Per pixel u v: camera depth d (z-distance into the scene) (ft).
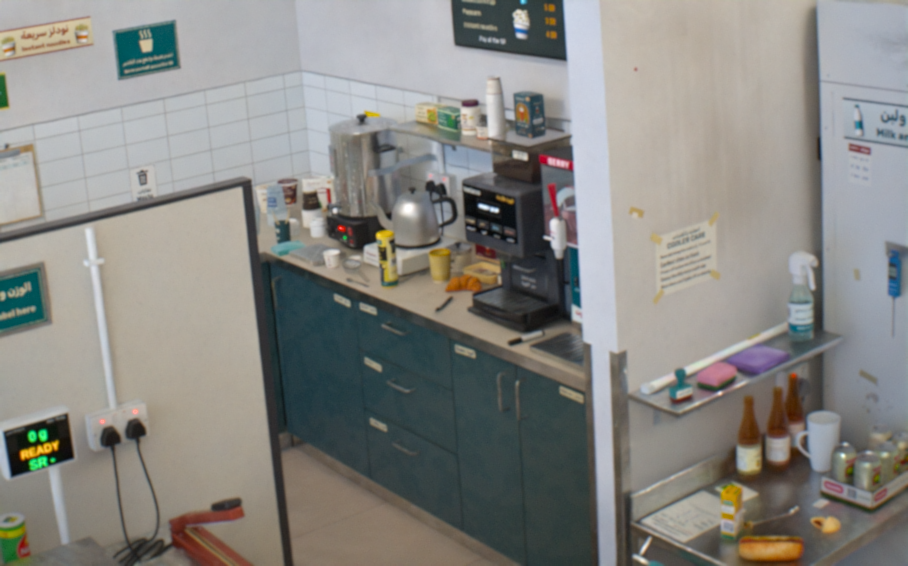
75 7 19.282
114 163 19.760
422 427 16.440
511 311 15.100
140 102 19.902
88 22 19.392
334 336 17.831
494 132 16.437
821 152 11.876
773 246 11.717
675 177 10.977
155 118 20.053
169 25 20.068
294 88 21.264
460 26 17.740
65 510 10.398
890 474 10.778
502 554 15.459
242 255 11.696
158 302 11.305
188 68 20.298
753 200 11.519
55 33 19.141
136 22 19.798
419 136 17.436
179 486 11.534
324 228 19.282
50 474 10.338
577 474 14.123
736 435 11.686
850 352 11.743
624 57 10.568
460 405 15.708
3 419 10.645
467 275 16.564
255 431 11.897
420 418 16.446
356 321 17.334
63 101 19.293
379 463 17.401
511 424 14.952
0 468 10.656
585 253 10.947
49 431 10.247
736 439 11.691
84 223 10.925
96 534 11.147
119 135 19.769
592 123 10.655
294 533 17.111
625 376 10.860
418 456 16.613
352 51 20.067
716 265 11.335
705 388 10.802
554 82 16.523
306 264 18.115
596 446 11.171
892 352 11.352
